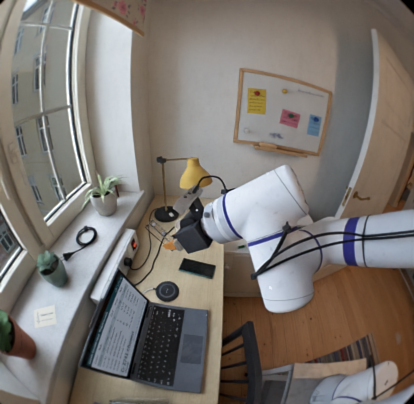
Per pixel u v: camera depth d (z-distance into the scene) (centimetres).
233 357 89.9
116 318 37.8
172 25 61.1
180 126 96.6
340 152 92.3
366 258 19.7
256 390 24.1
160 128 97.9
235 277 110.5
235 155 103.9
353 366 28.1
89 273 50.6
